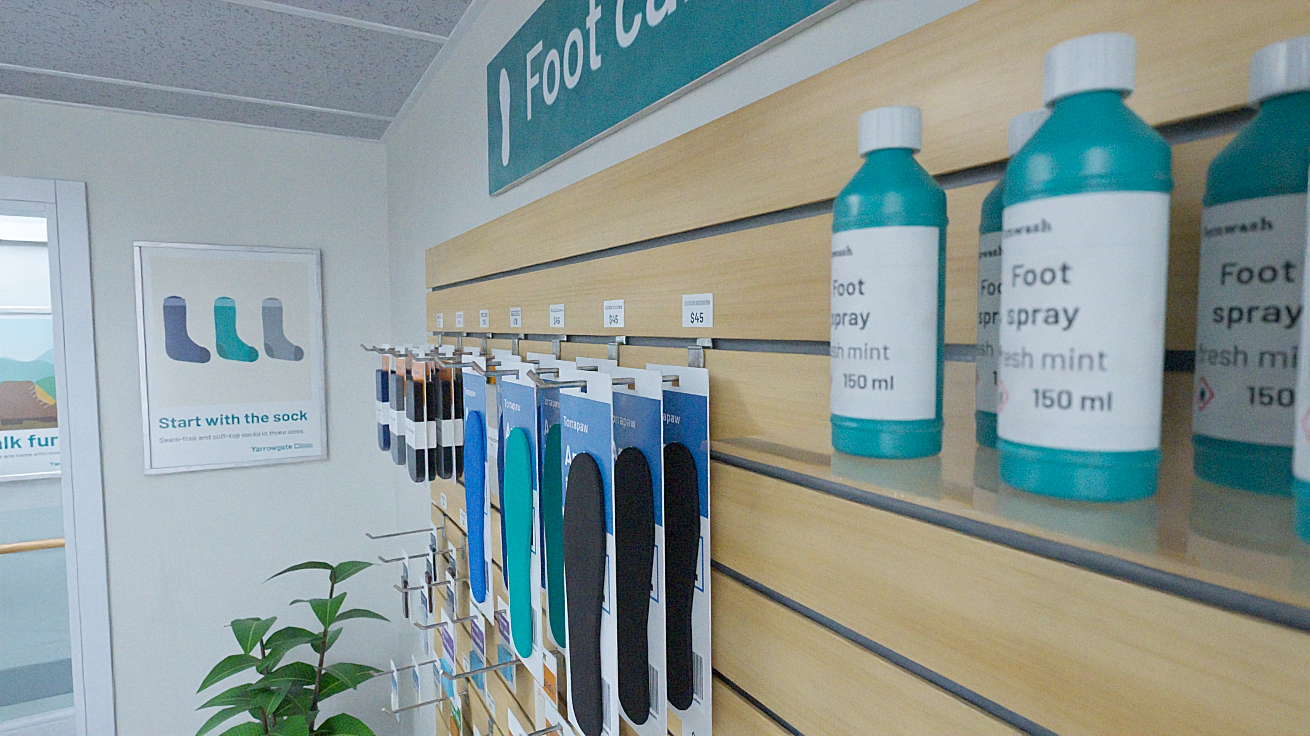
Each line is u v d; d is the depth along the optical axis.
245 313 2.008
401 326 2.053
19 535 3.045
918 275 0.291
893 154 0.301
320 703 2.178
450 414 1.183
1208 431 0.247
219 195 1.971
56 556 3.111
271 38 1.387
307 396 2.100
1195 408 0.256
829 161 0.491
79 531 1.851
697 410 0.604
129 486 1.908
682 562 0.627
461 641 1.467
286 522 2.102
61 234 1.798
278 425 2.066
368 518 2.216
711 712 0.612
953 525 0.429
